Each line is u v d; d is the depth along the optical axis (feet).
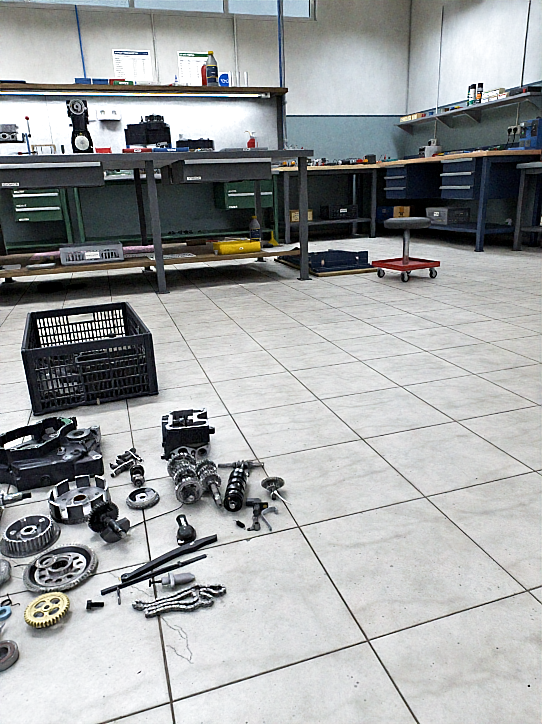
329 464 4.272
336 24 21.163
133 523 3.613
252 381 6.175
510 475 4.008
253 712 2.277
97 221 20.567
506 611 2.753
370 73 22.152
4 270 11.054
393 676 2.416
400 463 4.243
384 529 3.443
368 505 3.707
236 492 3.691
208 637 2.668
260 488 3.971
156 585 3.035
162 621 2.779
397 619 2.730
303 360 6.845
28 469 4.038
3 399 5.935
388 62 22.250
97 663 2.546
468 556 3.165
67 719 2.279
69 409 5.583
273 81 21.058
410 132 22.736
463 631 2.642
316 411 5.284
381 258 15.794
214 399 5.691
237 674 2.458
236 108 12.904
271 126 13.283
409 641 2.597
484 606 2.791
